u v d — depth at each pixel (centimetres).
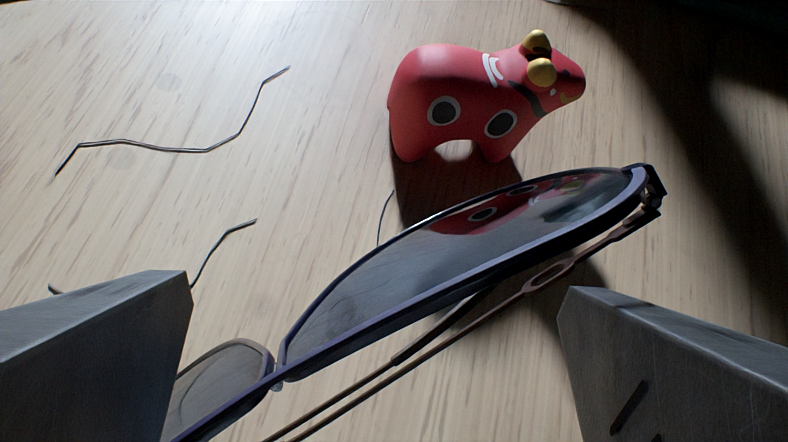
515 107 22.6
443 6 29.7
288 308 20.2
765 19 32.7
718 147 28.1
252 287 20.4
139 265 20.1
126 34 25.1
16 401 5.9
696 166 27.2
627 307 10.0
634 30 31.5
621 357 9.6
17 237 19.8
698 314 23.1
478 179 24.5
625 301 10.6
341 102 25.3
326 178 23.2
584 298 11.2
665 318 9.2
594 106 28.0
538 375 20.6
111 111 23.0
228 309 19.8
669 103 29.0
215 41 25.8
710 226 25.5
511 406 19.9
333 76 26.0
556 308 22.1
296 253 21.3
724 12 32.9
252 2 27.4
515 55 23.0
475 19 29.6
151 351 9.8
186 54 25.1
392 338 20.4
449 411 19.4
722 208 26.1
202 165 22.5
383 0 29.1
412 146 23.3
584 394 11.0
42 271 19.4
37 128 22.0
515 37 29.5
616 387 9.7
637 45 30.9
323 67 26.2
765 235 25.8
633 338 9.2
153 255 20.3
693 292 23.6
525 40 22.8
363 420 18.8
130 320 8.8
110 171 21.7
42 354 6.3
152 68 24.4
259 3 27.5
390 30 28.1
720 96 30.0
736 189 26.9
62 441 6.9
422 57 22.2
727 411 6.9
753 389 6.4
